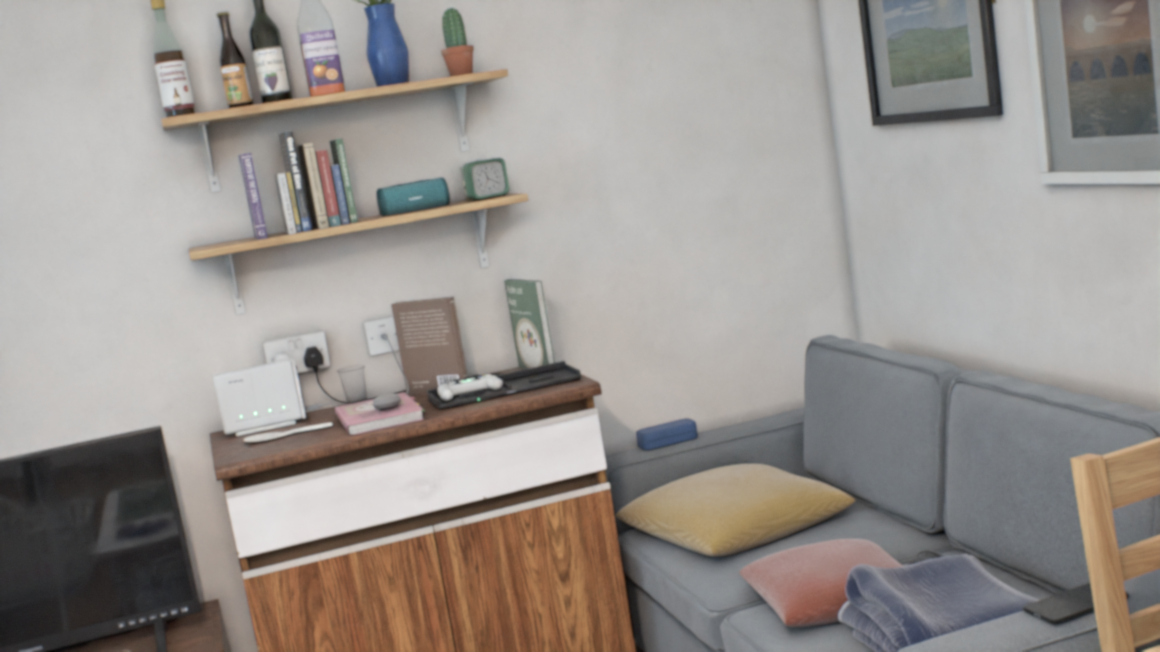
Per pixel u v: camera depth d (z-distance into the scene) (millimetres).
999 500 2507
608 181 3301
